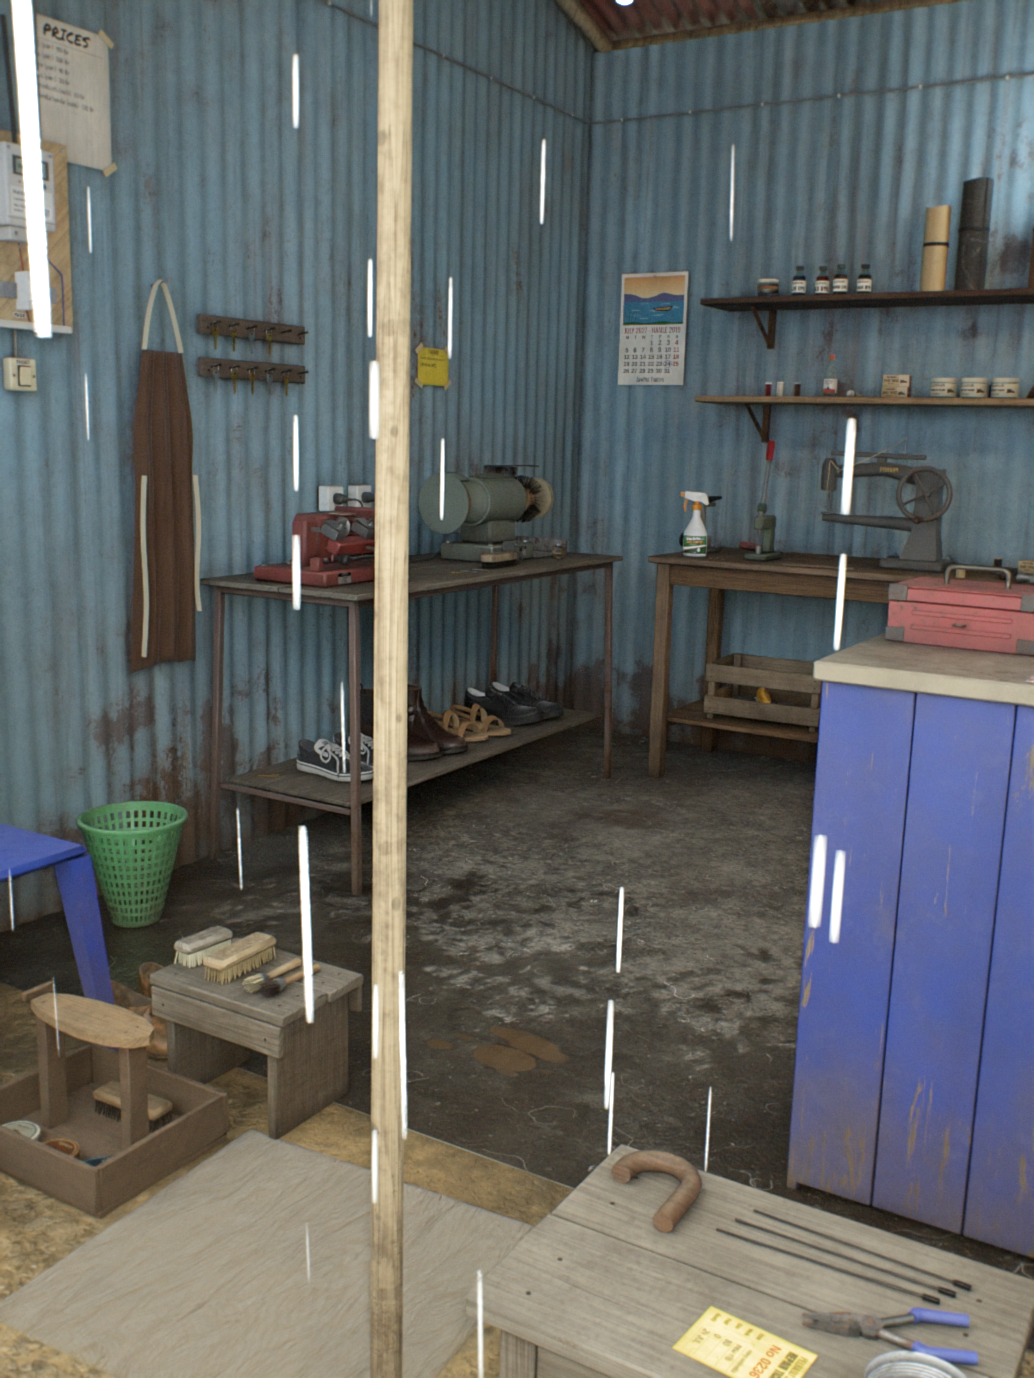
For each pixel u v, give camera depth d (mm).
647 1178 1387
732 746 5100
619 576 5244
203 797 3634
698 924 3256
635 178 4947
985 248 4206
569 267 5017
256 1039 2179
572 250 5025
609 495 5210
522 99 4585
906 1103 1984
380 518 1219
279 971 2297
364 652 4193
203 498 3485
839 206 4563
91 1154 2136
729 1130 2286
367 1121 2285
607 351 5114
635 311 5018
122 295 3177
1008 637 2049
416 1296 1820
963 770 1862
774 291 4587
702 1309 1178
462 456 4541
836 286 4457
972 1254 1950
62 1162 1995
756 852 3839
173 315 3271
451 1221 1997
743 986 2892
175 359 3283
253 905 3307
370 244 3968
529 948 3076
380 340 1189
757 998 2832
